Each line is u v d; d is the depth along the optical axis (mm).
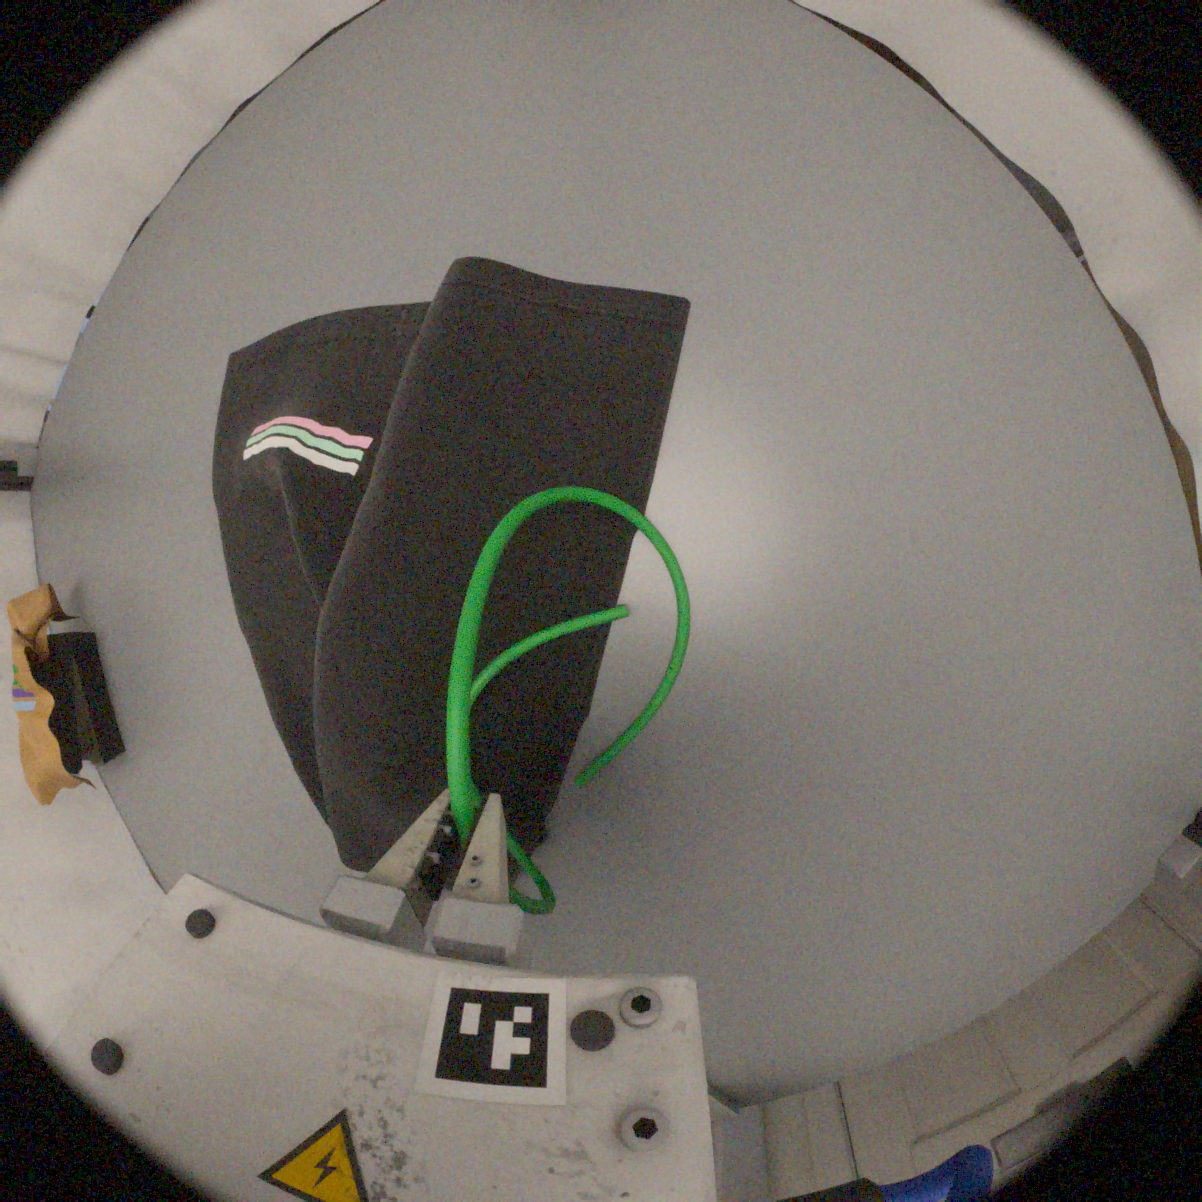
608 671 207
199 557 253
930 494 171
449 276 172
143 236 254
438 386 179
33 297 190
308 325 212
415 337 197
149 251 251
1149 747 146
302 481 191
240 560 237
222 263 228
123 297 264
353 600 189
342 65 189
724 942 214
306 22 156
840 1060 212
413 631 192
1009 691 171
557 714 206
